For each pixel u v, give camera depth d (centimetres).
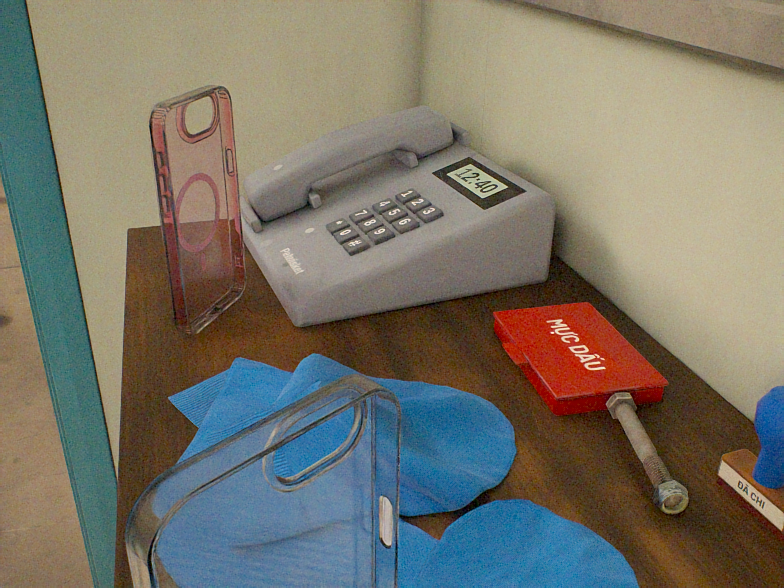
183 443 40.4
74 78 81.3
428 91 89.3
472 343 50.0
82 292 91.7
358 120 92.2
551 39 60.0
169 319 52.4
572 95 58.0
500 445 40.1
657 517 35.9
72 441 99.8
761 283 41.2
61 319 92.0
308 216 61.1
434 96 87.5
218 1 82.0
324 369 44.0
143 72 82.9
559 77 59.5
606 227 55.5
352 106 91.2
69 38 79.5
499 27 68.9
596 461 39.5
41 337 93.7
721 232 43.8
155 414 42.6
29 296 95.5
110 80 82.4
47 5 77.6
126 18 80.2
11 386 182.5
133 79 83.0
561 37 58.5
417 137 63.5
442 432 40.0
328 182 65.7
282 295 53.0
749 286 42.1
